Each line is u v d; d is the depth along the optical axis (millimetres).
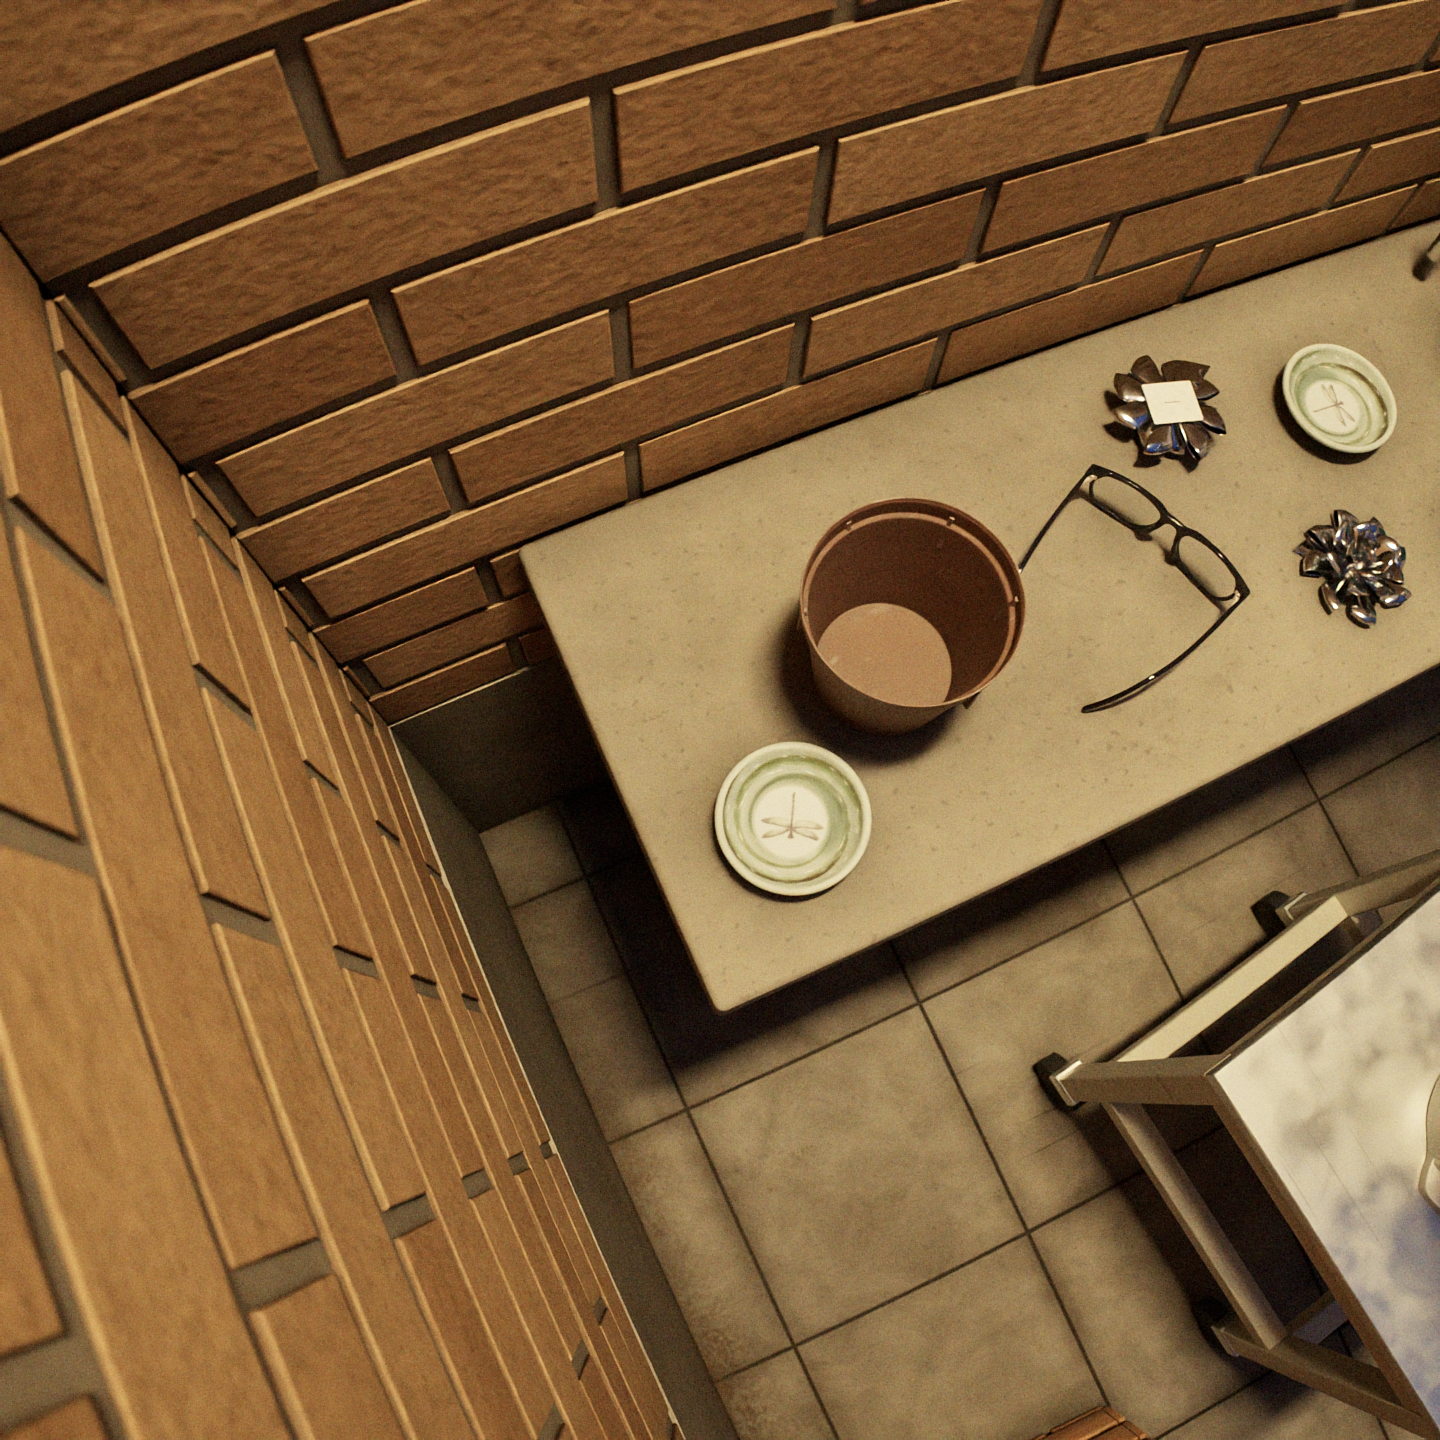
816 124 537
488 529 766
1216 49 594
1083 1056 1369
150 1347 207
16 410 347
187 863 356
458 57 417
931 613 780
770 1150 1330
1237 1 558
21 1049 213
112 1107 239
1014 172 642
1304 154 741
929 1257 1297
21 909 236
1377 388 843
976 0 496
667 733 766
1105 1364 1261
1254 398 856
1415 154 798
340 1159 382
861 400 823
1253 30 593
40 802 268
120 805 321
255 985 374
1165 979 1398
